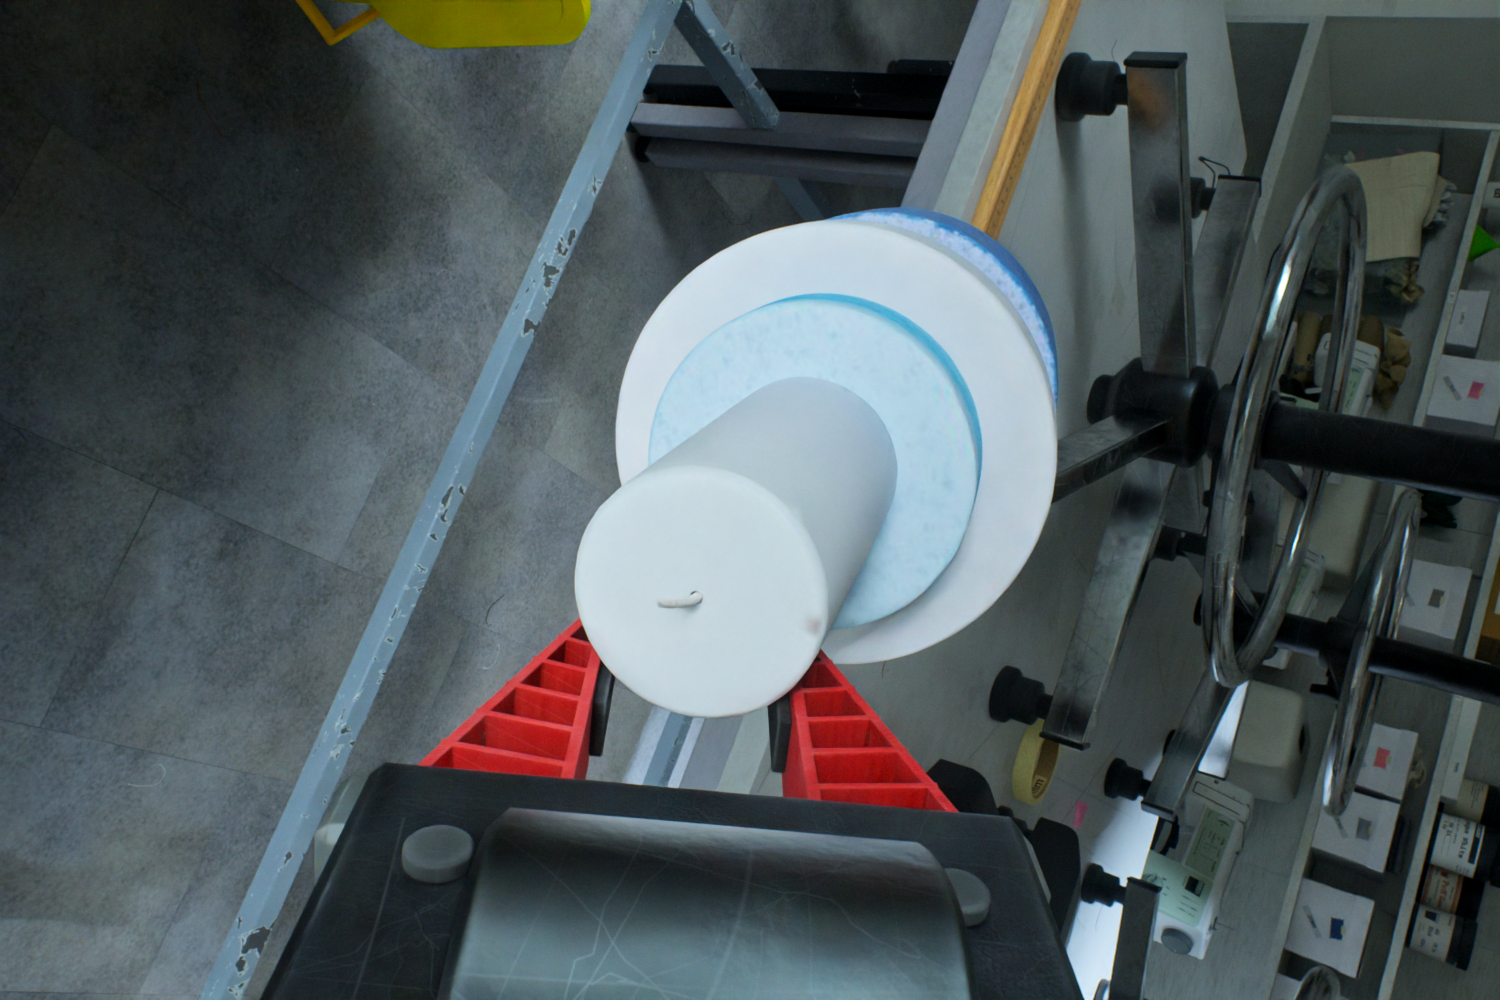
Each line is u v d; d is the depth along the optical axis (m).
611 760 2.418
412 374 1.790
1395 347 3.232
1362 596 1.667
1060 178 1.038
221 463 1.557
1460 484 0.971
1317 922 2.740
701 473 0.170
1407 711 3.050
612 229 2.094
